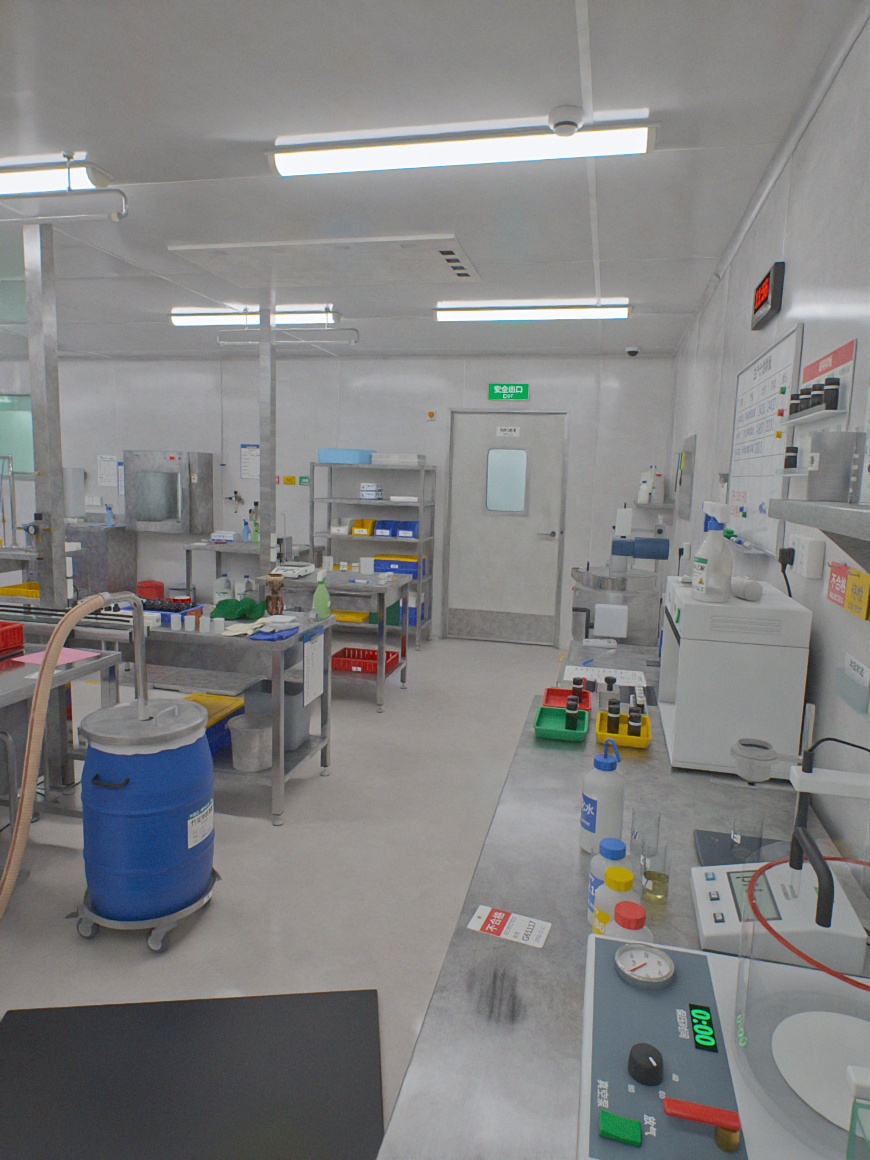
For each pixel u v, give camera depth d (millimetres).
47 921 2375
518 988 919
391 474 6513
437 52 1751
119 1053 1826
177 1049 1845
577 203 2690
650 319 4598
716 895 1068
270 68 1843
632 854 1255
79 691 4769
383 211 2832
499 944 1004
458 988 915
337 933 2359
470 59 1777
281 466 6740
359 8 1593
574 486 6167
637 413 5981
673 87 1875
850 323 1519
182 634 3029
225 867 2728
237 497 6820
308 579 4607
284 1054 1839
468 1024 856
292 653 3172
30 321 3074
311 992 2060
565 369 6066
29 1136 1595
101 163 2460
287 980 2135
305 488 6713
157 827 2163
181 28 1686
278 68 1842
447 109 2024
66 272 3892
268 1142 1598
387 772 3634
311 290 4122
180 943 2286
